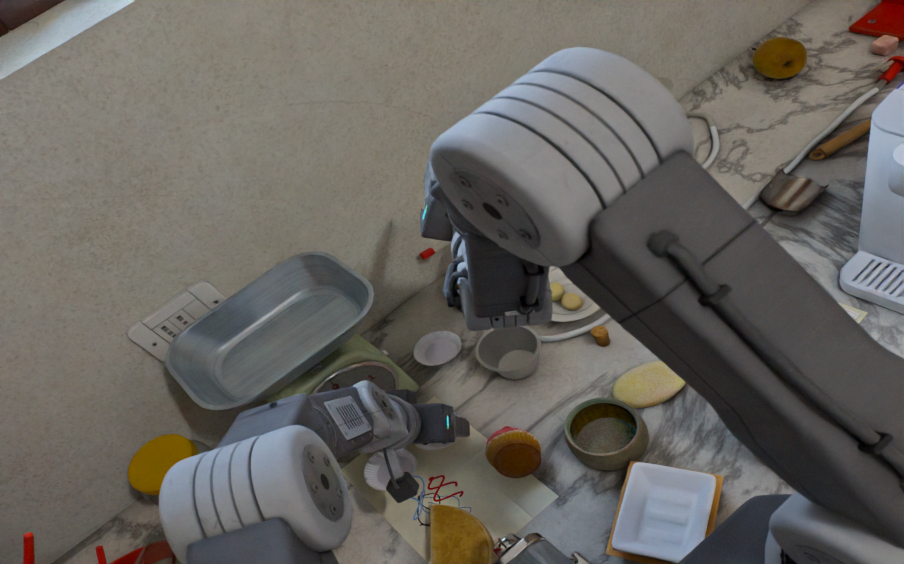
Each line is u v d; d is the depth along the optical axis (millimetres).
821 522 377
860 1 1350
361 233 1072
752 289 334
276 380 846
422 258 1139
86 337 911
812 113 1203
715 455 884
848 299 966
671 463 893
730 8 1275
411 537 931
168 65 791
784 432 346
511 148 311
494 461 906
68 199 807
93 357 932
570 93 321
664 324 346
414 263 1170
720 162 1193
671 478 844
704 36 1276
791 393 334
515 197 320
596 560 846
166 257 914
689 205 330
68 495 1027
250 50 833
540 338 1060
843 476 333
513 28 1029
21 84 721
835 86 1227
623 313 370
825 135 1154
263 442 458
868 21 1282
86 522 1073
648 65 1233
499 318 578
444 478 971
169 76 798
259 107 876
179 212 891
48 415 940
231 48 820
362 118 967
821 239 1039
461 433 907
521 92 330
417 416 822
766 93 1266
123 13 739
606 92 321
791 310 337
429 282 1214
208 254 945
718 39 1302
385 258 1127
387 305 1187
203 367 946
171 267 925
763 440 364
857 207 1056
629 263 323
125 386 983
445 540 884
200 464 460
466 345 1104
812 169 1126
